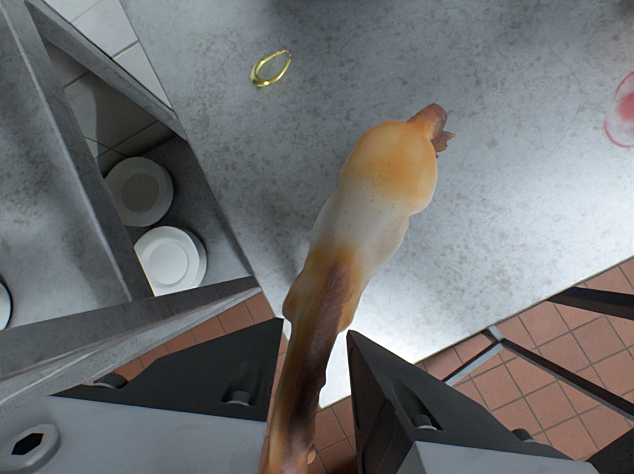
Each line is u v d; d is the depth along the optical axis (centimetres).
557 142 22.5
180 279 54.5
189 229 58.7
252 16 26.4
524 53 23.3
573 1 23.1
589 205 21.9
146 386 5.2
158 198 56.5
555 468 5.1
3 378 12.5
